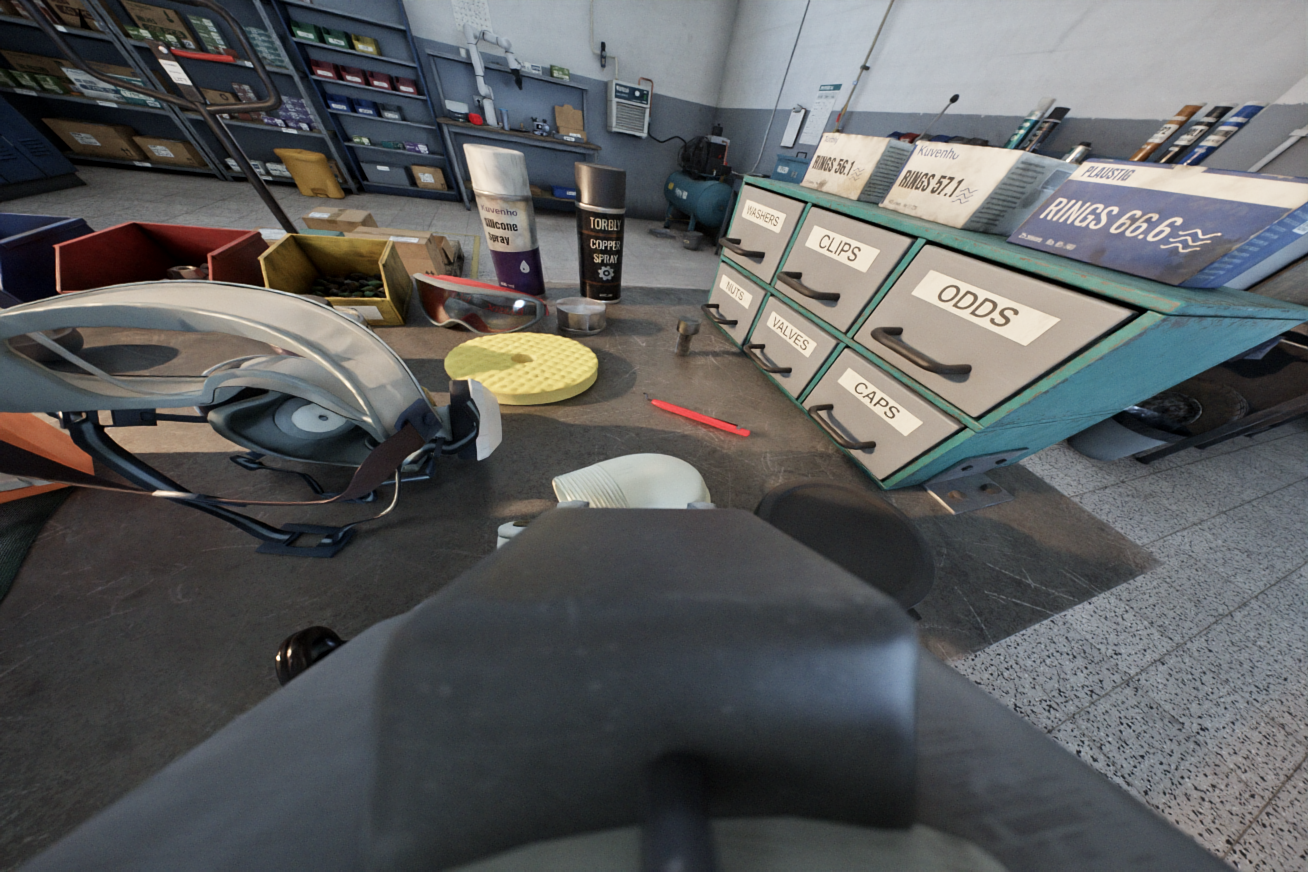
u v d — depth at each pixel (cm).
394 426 14.3
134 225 39.0
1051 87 166.3
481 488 26.9
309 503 15.6
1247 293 23.9
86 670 16.1
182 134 328.9
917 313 27.1
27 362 14.7
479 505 25.8
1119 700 93.2
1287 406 149.7
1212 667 104.5
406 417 14.6
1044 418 26.5
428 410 16.0
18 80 267.6
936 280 25.4
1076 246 23.1
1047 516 34.3
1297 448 235.7
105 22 253.7
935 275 25.4
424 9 306.3
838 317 34.2
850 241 31.3
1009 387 22.6
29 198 235.3
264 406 21.7
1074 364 19.8
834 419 37.1
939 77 206.6
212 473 24.5
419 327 43.6
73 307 13.7
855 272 31.5
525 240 47.5
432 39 321.0
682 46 367.5
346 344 29.9
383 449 14.2
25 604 17.6
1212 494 176.6
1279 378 188.0
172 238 41.0
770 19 316.2
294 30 285.5
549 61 351.5
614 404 37.6
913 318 27.5
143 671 16.4
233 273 38.0
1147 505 161.3
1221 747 88.2
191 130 304.1
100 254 35.4
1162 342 19.4
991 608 25.7
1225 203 18.2
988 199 27.1
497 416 24.7
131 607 18.2
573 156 421.2
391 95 341.7
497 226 45.2
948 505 32.9
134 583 19.0
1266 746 90.0
